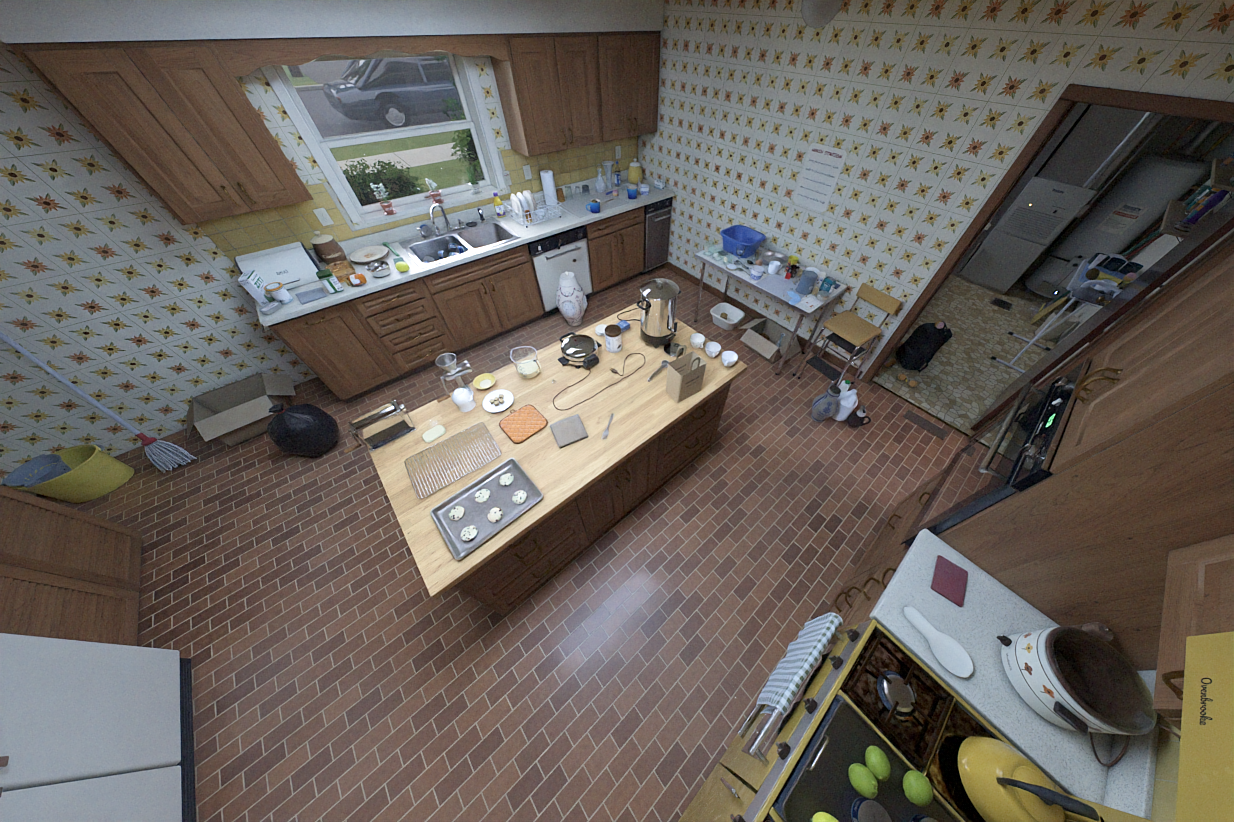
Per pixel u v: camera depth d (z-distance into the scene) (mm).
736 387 3153
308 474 2489
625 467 1814
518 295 3314
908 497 2223
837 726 1011
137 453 2566
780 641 1907
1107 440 887
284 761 1567
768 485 2521
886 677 1087
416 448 1605
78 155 1809
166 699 1559
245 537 2196
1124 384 1025
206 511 2298
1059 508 1036
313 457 2580
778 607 2014
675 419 1759
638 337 2168
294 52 1881
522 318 3492
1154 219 3461
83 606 1666
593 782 1548
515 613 1963
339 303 2435
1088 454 928
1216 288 973
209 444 2631
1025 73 1765
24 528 1634
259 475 2475
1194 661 558
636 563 2152
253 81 2028
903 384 3230
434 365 3243
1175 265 1789
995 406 2765
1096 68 1614
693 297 4089
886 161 2344
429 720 1667
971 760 935
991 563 1280
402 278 2557
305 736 1621
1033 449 1121
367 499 2378
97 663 1422
